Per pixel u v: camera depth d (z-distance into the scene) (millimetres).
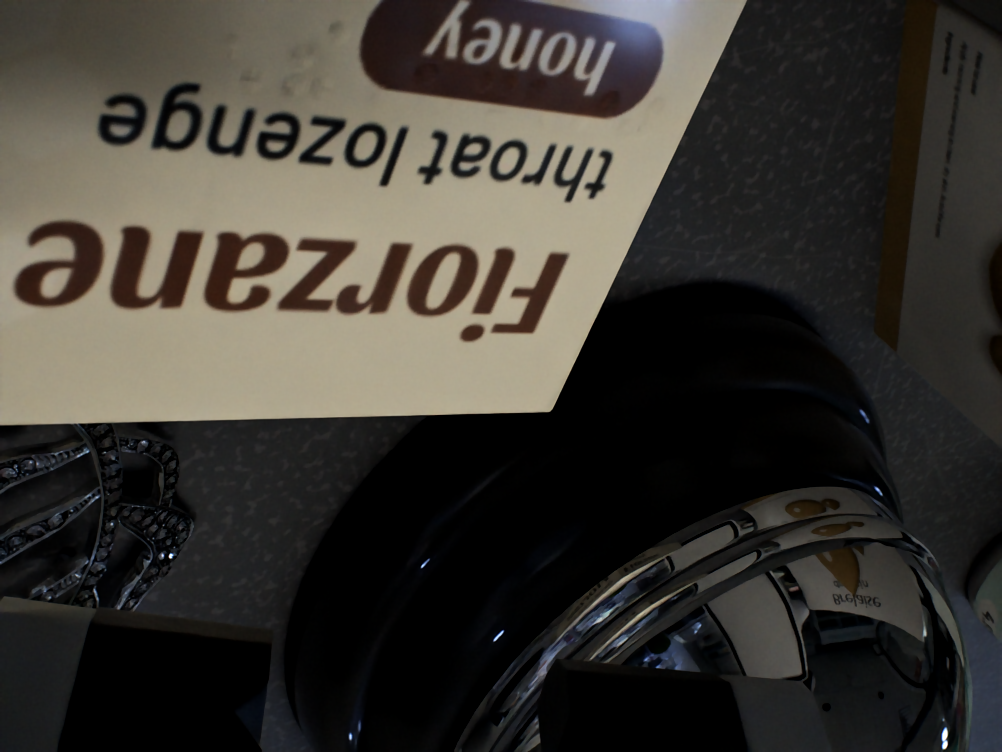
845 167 196
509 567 177
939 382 214
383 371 142
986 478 277
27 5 101
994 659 338
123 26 106
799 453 187
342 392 141
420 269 136
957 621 193
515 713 176
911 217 201
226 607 190
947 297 202
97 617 75
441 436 183
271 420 173
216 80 112
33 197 111
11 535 155
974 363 203
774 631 170
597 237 145
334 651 188
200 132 115
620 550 177
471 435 181
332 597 188
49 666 71
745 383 189
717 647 169
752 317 197
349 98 120
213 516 178
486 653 178
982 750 375
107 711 70
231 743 70
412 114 124
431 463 182
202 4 108
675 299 194
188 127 114
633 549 178
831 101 186
